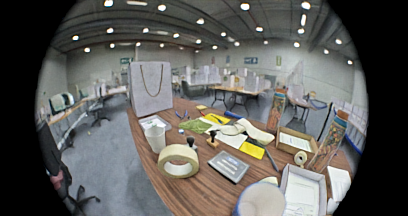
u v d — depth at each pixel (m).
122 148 1.179
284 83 11.041
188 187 0.211
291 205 0.090
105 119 2.075
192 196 0.185
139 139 0.398
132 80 0.540
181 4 5.389
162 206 0.540
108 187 0.507
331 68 4.020
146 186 0.710
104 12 2.403
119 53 11.161
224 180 0.232
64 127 0.991
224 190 0.200
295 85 1.755
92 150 0.893
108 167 0.760
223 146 0.383
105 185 0.508
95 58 8.031
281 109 0.383
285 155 0.281
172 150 0.213
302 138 0.345
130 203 0.463
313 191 0.080
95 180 0.481
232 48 15.585
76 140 0.881
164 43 16.469
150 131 0.346
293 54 8.495
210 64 20.420
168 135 0.452
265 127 0.480
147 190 0.668
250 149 0.352
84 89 1.933
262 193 0.123
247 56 14.185
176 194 0.186
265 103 3.986
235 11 6.182
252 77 2.130
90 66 7.774
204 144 0.398
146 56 15.197
